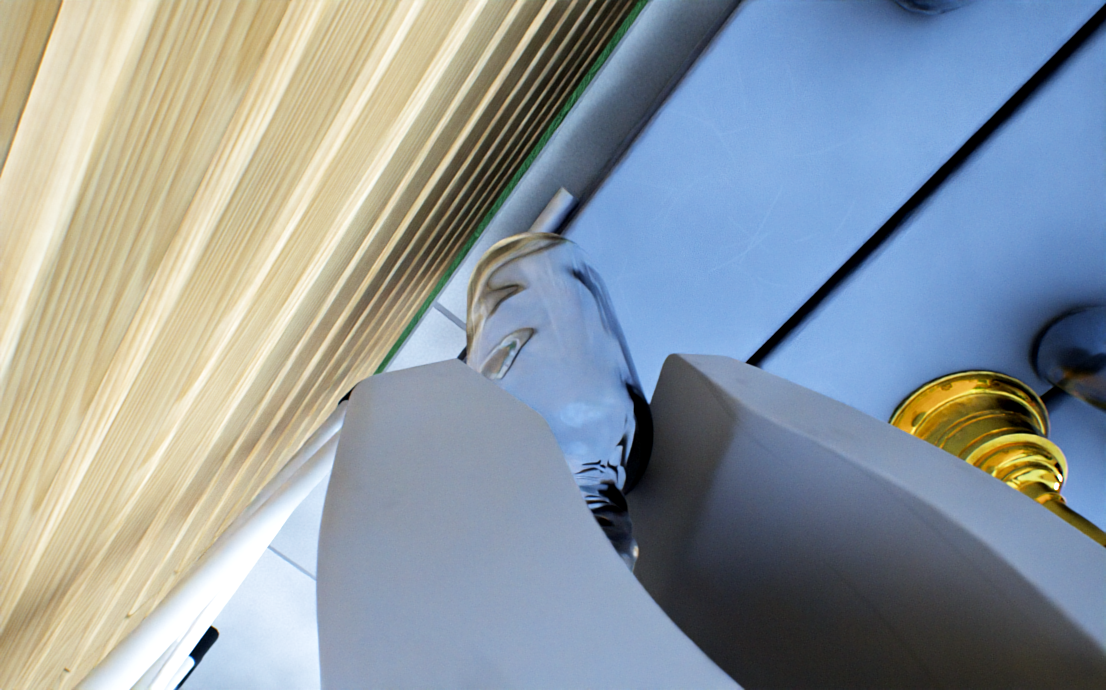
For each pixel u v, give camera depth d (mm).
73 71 119
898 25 208
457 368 83
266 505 370
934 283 235
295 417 549
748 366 100
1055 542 59
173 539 440
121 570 376
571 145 754
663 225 240
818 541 75
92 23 115
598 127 743
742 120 224
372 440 62
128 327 186
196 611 297
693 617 97
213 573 313
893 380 250
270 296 278
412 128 288
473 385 77
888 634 67
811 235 235
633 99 727
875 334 245
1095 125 211
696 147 229
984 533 58
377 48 218
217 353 271
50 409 178
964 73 210
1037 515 63
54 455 199
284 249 254
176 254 193
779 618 82
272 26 148
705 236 240
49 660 372
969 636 58
